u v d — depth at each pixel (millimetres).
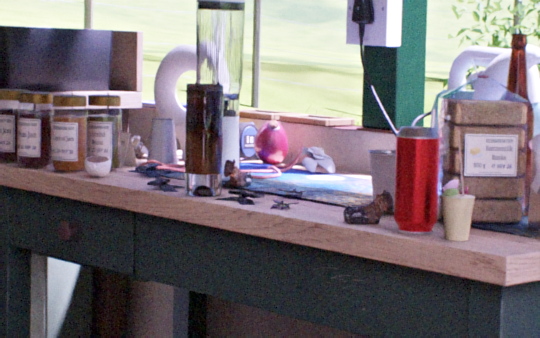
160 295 3366
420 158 1974
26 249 2823
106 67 3346
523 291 1896
